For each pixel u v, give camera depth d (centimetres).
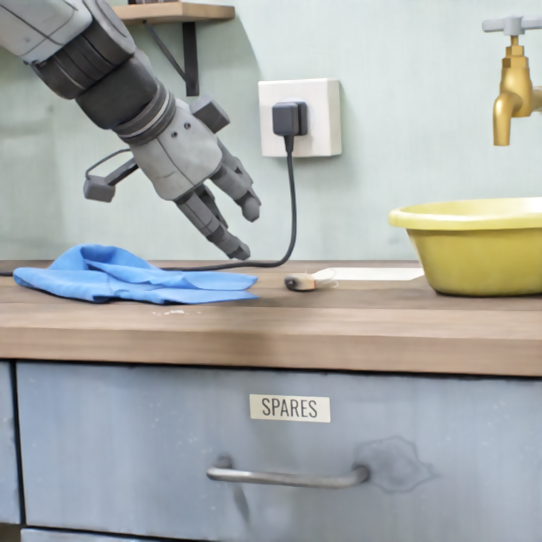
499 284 132.1
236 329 122.4
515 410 114.3
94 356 128.3
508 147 161.1
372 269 158.3
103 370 129.6
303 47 169.7
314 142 166.8
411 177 166.2
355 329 119.2
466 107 162.5
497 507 115.9
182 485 127.7
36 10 113.9
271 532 124.6
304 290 145.0
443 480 117.5
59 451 132.6
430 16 163.0
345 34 167.4
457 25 161.8
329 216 171.0
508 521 115.7
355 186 169.1
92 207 184.2
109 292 142.0
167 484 128.3
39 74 122.8
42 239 187.9
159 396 127.6
